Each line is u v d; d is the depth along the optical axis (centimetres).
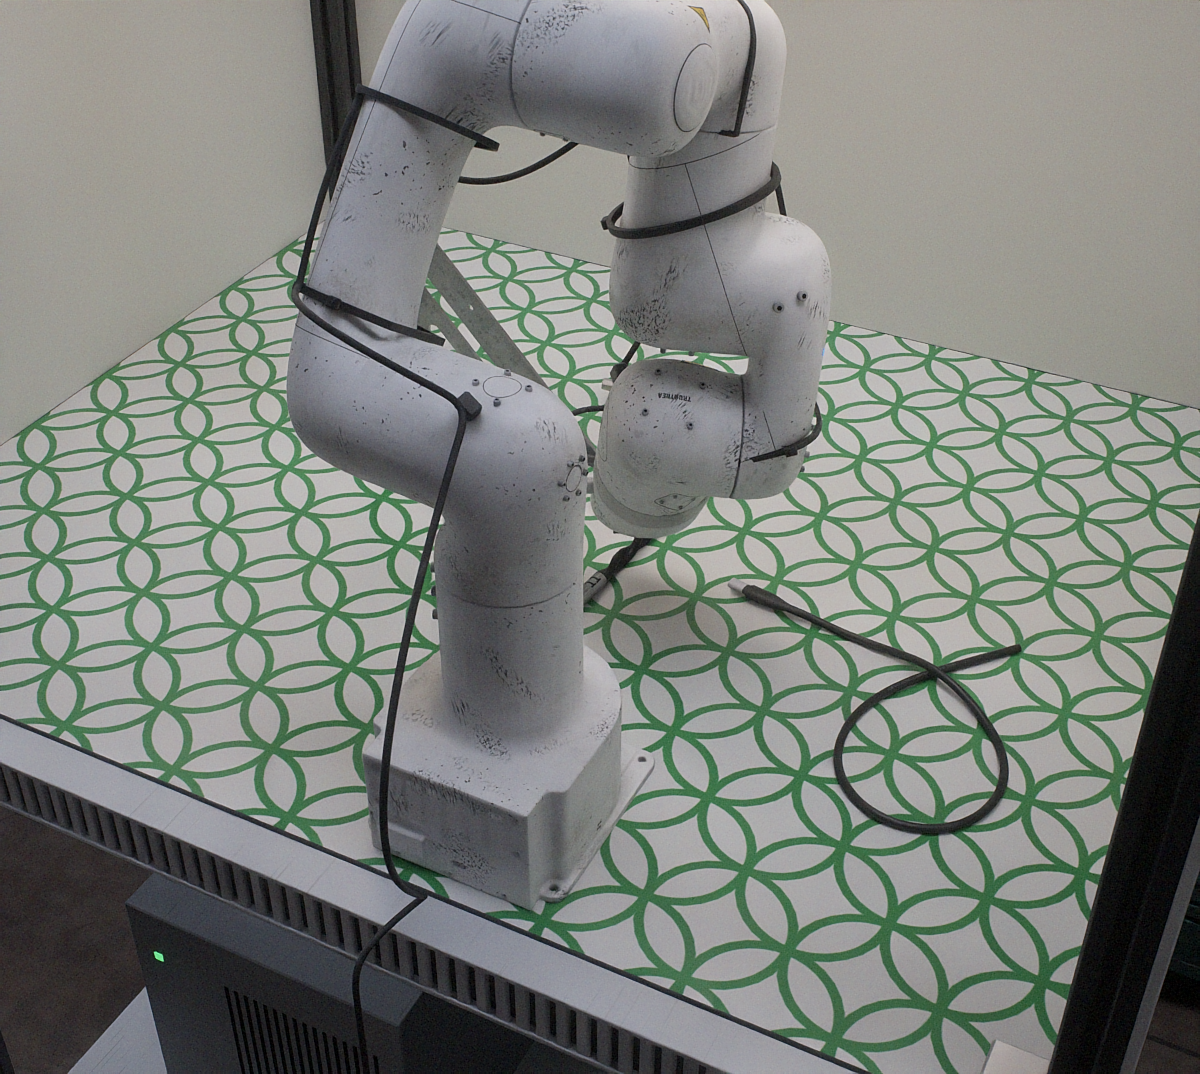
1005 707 106.0
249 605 114.2
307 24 150.1
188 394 135.9
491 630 87.5
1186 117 122.2
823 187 138.9
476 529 83.6
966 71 128.0
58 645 110.8
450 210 158.5
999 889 94.0
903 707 106.0
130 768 101.8
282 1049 142.9
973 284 137.4
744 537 120.4
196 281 146.0
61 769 102.0
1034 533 120.8
